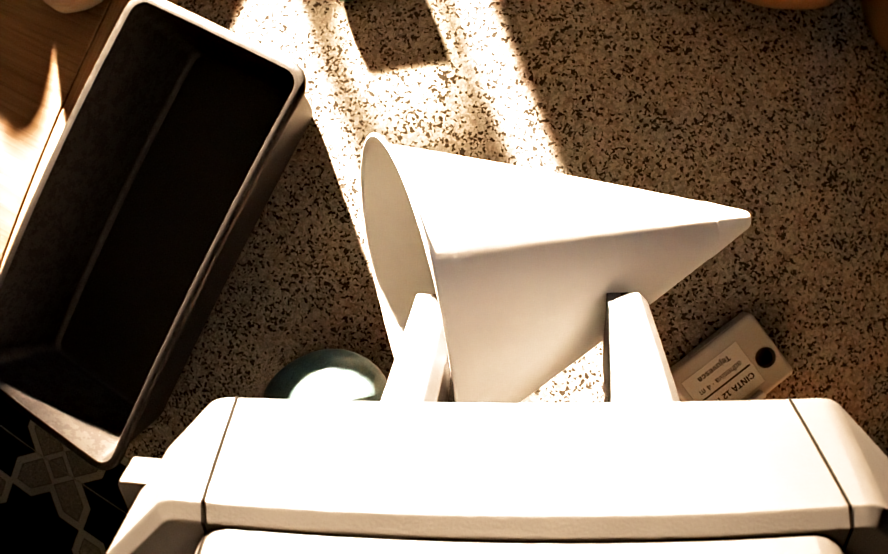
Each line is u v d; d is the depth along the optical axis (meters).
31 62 0.497
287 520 0.092
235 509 0.093
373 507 0.092
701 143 0.447
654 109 0.451
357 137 0.481
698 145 0.448
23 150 0.500
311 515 0.092
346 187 0.483
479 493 0.093
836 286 0.437
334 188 0.485
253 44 0.412
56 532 1.544
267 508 0.093
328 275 0.487
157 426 0.511
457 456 0.099
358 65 0.479
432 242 0.144
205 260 0.421
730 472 0.091
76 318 0.518
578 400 0.465
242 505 0.093
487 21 0.465
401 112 0.476
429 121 0.473
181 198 0.501
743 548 0.083
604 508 0.089
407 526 0.090
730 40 0.441
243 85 0.491
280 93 0.486
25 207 0.501
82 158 0.455
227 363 0.501
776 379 0.425
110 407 0.495
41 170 0.498
